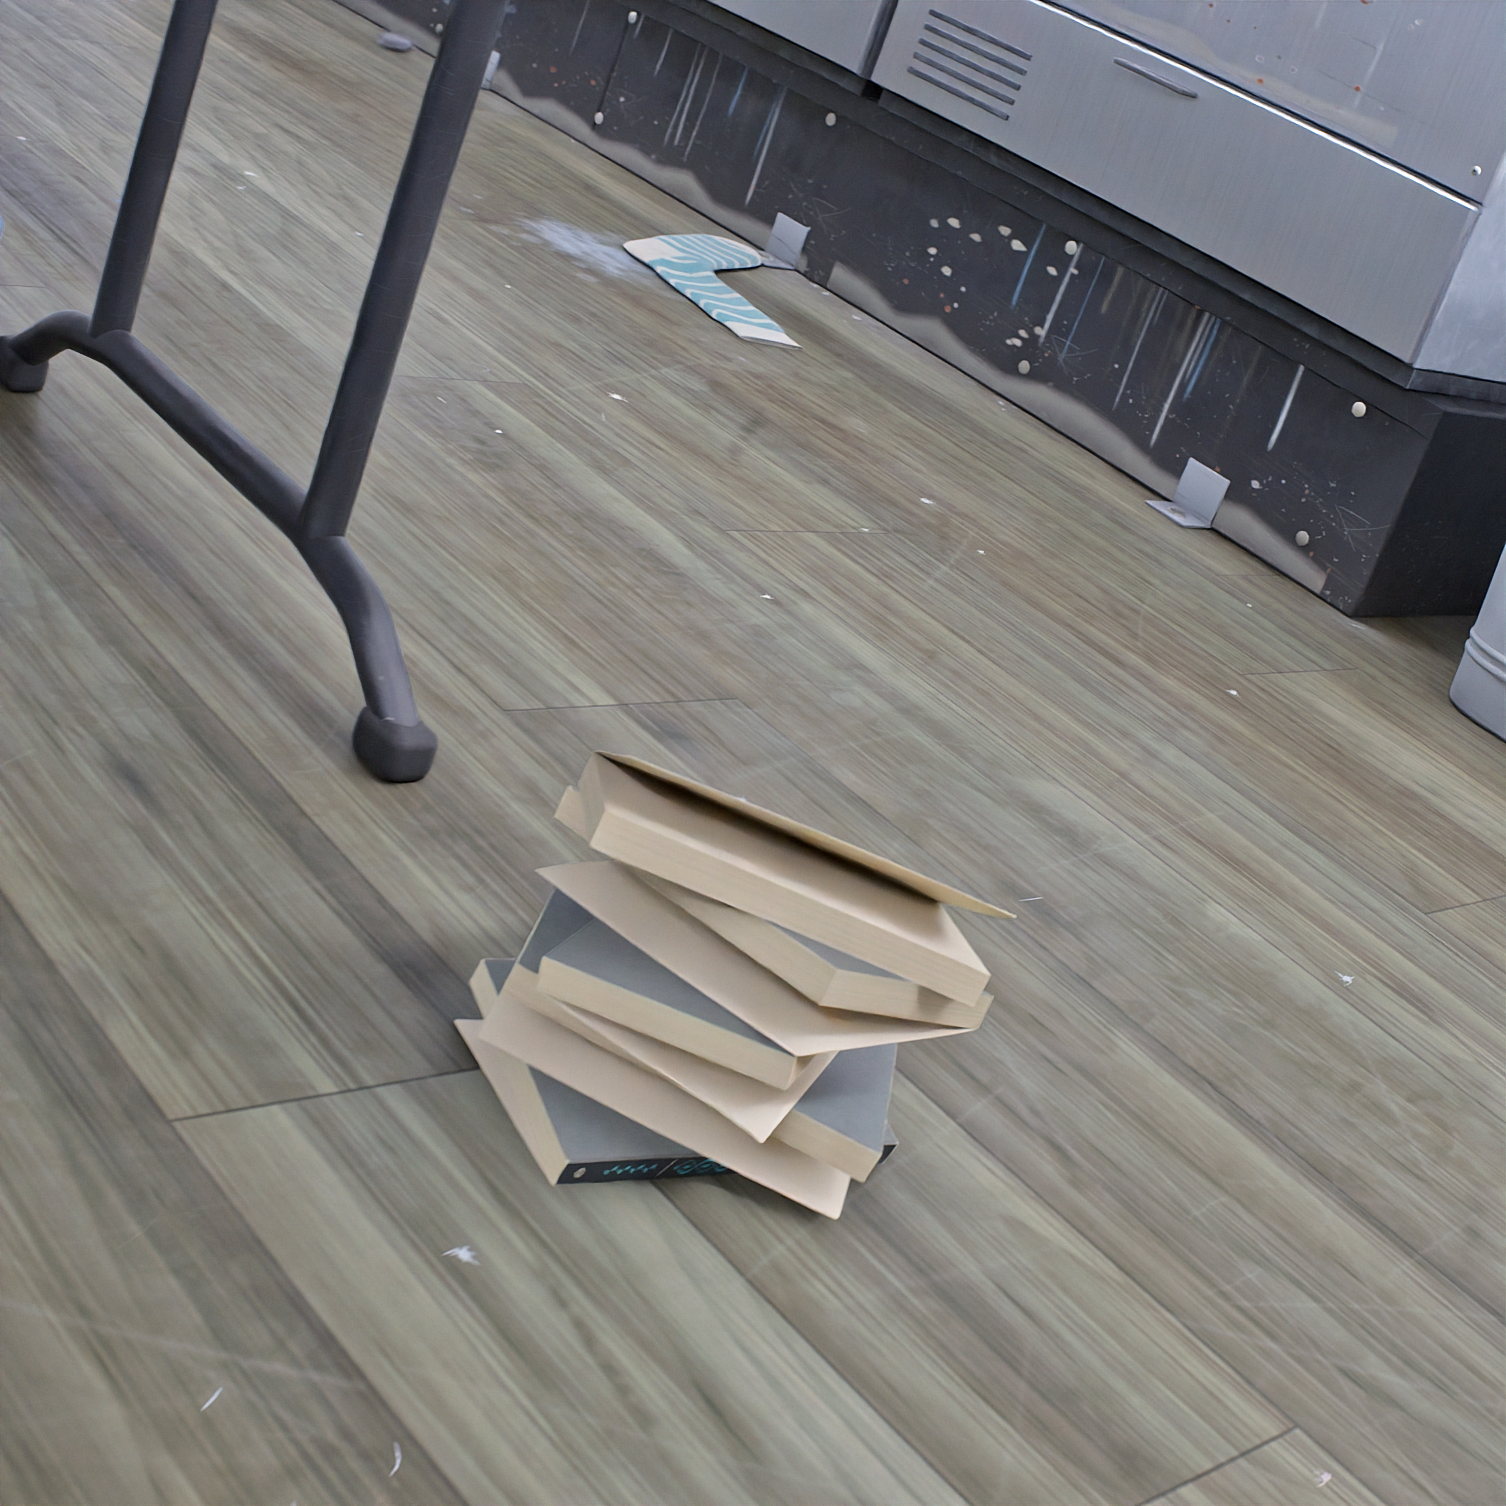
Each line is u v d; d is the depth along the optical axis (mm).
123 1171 819
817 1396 843
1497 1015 1365
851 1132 924
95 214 1850
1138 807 1464
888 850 1283
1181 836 1445
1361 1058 1250
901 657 1557
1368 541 2012
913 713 1475
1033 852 1347
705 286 2264
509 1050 928
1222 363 2112
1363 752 1715
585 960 900
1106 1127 1092
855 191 2431
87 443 1411
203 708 1157
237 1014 933
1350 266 1962
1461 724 1868
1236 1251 1030
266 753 1138
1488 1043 1325
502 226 2251
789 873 913
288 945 992
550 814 1185
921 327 2375
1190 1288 990
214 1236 806
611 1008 888
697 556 1596
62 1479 676
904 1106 1048
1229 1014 1244
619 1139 919
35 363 1434
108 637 1189
